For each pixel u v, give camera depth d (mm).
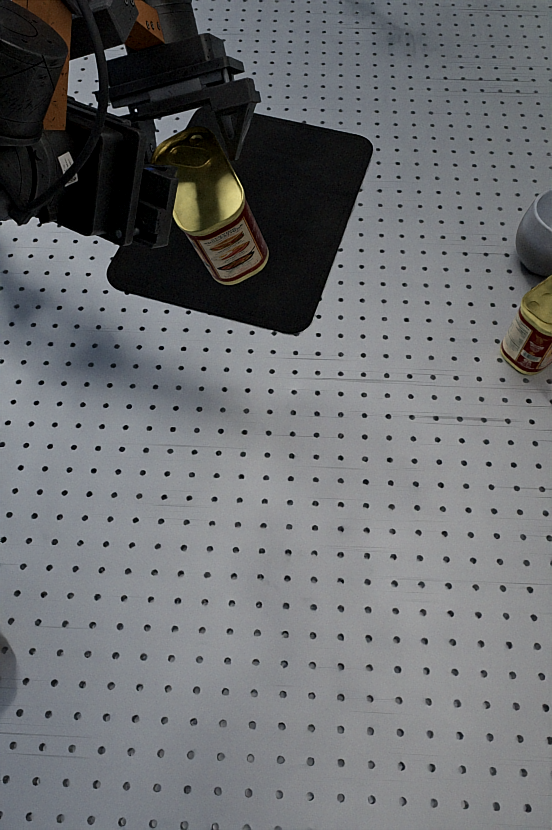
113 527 658
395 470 684
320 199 856
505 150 900
